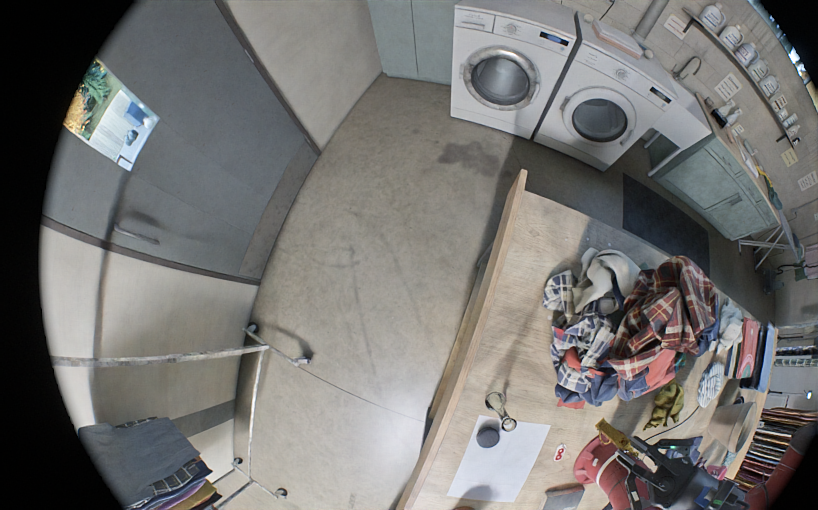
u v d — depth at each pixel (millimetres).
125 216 330
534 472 463
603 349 420
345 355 1348
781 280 1290
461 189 1585
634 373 316
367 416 1266
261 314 1382
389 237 1508
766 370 328
